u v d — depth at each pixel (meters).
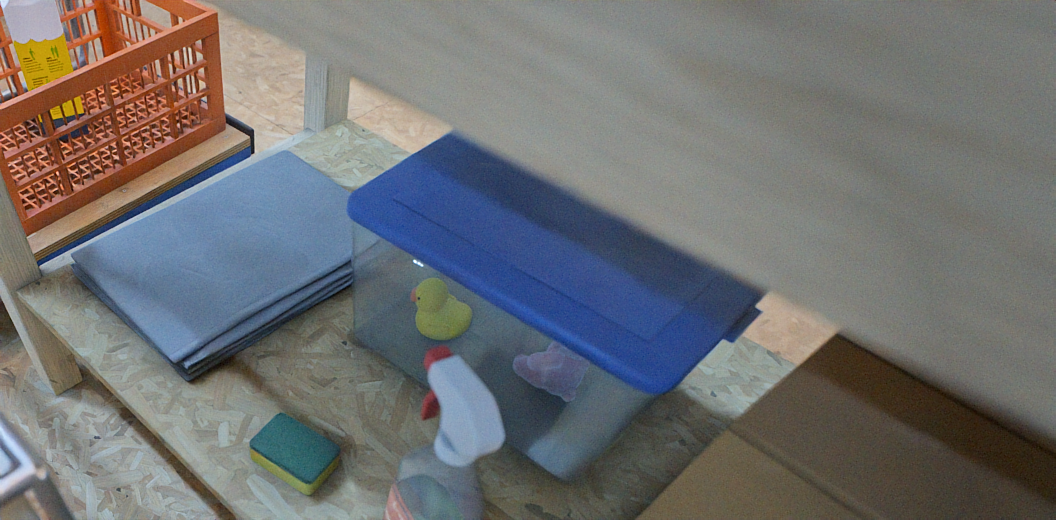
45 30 1.090
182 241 0.930
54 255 1.118
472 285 0.633
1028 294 0.152
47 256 1.110
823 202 0.171
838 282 0.179
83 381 1.162
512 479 0.746
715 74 0.173
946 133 0.147
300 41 0.275
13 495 0.403
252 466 0.766
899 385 0.497
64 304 0.921
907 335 0.174
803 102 0.163
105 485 1.043
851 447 0.468
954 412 0.482
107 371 0.851
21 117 0.976
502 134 0.230
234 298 0.865
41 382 1.163
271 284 0.878
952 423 0.477
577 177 0.218
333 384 0.829
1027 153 0.140
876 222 0.166
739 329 0.597
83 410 1.127
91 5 1.268
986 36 0.135
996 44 0.134
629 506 0.723
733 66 0.169
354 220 0.699
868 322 0.179
